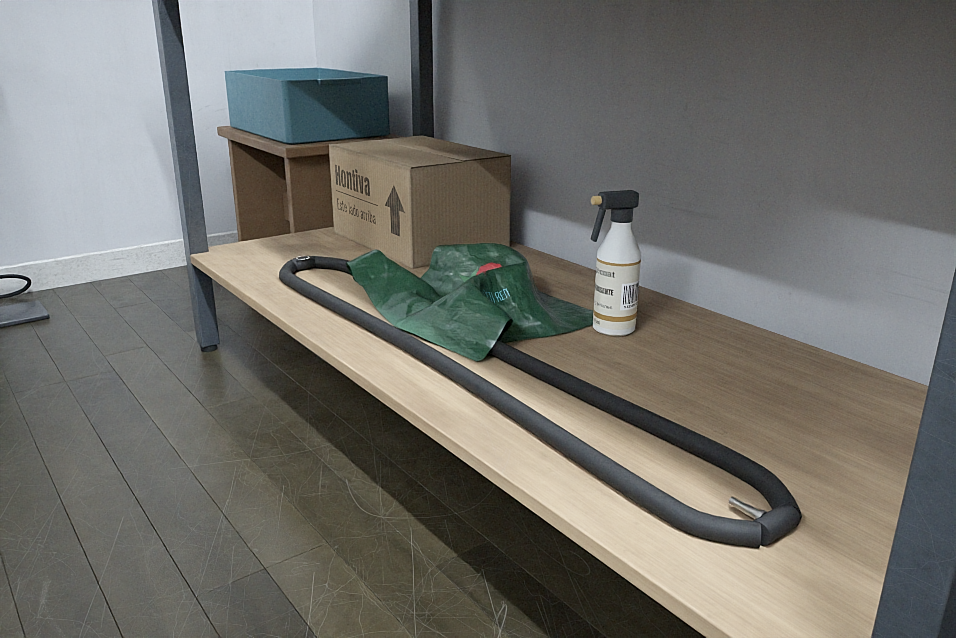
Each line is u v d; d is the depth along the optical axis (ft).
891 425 2.879
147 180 6.437
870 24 3.158
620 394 3.096
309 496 3.579
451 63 5.426
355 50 6.420
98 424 4.185
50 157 5.969
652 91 4.098
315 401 4.450
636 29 4.096
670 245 4.219
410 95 5.915
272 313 3.911
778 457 2.665
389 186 4.595
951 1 2.911
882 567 2.138
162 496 3.571
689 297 4.190
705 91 3.841
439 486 3.663
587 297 4.149
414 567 3.128
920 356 3.278
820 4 3.302
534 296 3.802
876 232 3.316
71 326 5.473
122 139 6.235
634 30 4.108
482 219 4.787
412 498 3.571
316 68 6.550
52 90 5.851
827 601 2.012
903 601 1.519
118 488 3.628
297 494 3.593
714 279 4.035
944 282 3.140
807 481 2.529
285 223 6.739
